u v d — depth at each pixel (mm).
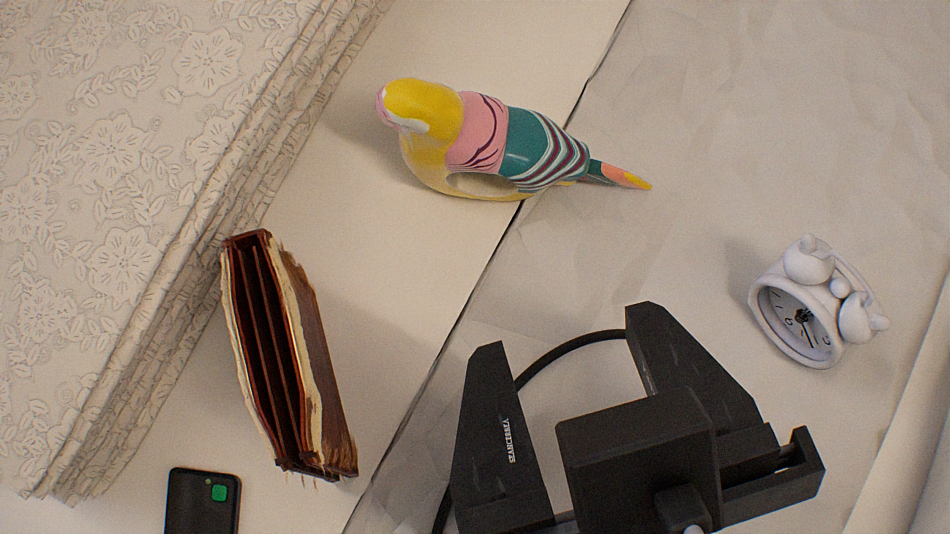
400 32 533
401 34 533
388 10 536
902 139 514
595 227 504
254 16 440
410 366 491
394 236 507
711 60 525
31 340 406
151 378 454
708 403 363
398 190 512
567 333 492
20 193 422
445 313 497
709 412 361
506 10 535
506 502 343
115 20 441
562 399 484
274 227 508
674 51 526
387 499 475
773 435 343
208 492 466
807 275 429
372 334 495
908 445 478
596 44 530
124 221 418
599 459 263
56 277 413
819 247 432
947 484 434
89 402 406
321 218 509
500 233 506
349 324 496
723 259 499
